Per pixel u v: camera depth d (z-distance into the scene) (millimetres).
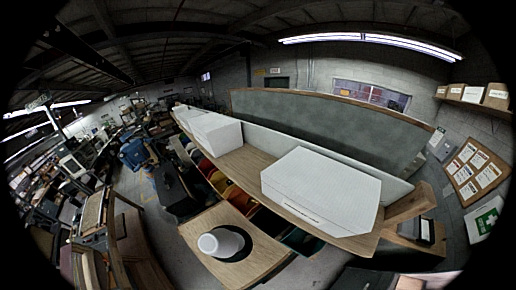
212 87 5425
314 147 238
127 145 994
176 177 739
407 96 934
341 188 134
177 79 5724
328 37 786
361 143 327
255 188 250
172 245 737
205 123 354
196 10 616
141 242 529
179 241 830
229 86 4433
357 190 124
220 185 531
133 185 1570
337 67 1663
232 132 356
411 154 180
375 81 1276
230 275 207
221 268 242
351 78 1607
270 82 3269
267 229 322
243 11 893
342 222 93
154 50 1600
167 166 846
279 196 182
